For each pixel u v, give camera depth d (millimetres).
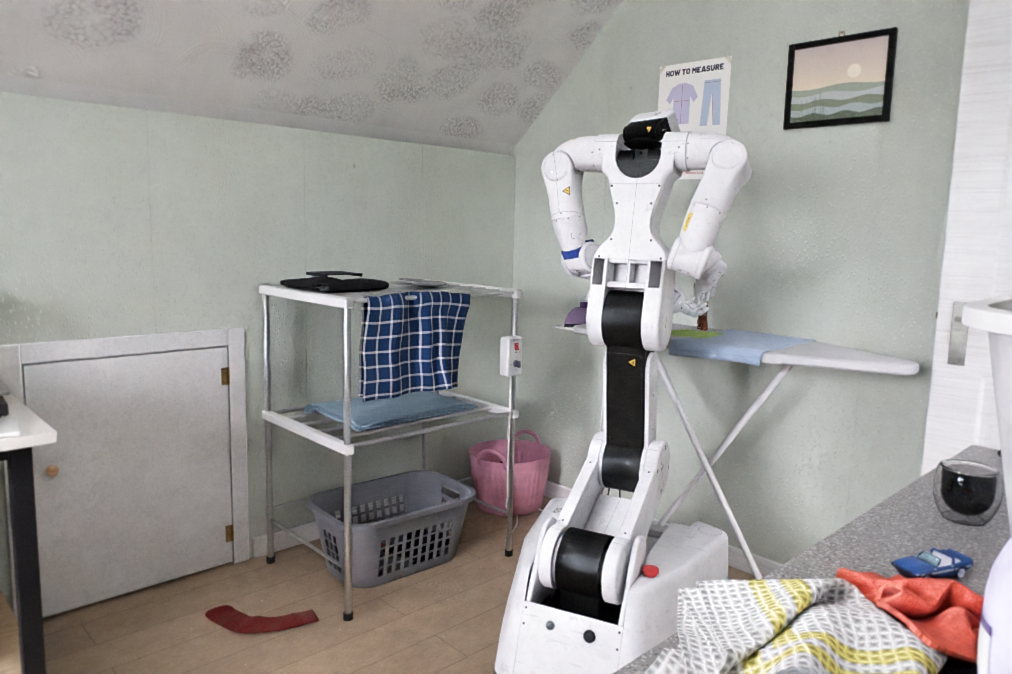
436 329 2363
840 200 2335
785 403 2518
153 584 2430
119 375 2285
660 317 1886
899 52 2181
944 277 2020
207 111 2421
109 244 2235
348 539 2231
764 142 2503
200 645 2112
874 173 2256
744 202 2572
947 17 2085
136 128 2251
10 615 1878
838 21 2299
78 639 2127
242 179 2497
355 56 2507
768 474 2582
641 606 1713
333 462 2873
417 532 2682
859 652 504
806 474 2483
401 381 2289
